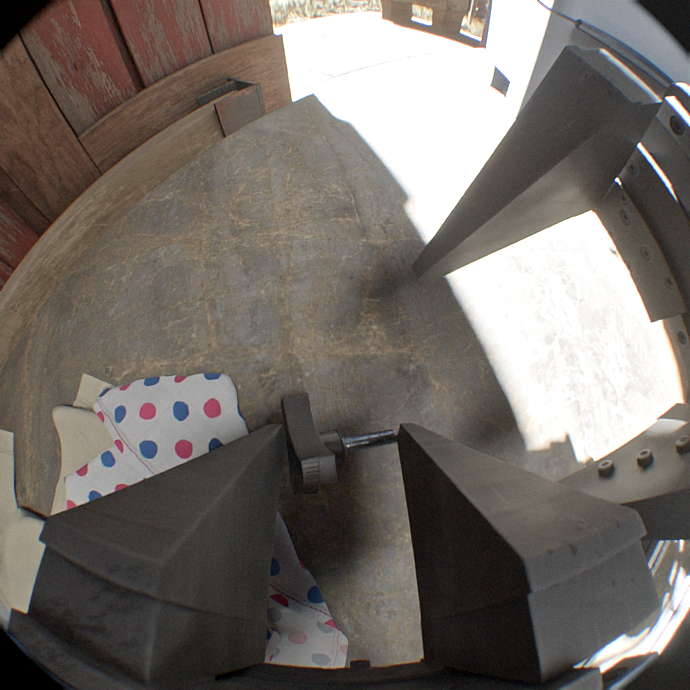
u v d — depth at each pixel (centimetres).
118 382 17.6
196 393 15.9
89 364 18.1
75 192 29.0
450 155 24.8
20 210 22.7
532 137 5.7
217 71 32.1
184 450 15.1
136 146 32.5
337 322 18.7
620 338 17.8
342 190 22.9
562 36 14.0
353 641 11.6
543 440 15.6
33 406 16.8
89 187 28.2
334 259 20.4
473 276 19.7
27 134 16.4
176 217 22.8
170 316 19.3
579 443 15.3
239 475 6.1
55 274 28.6
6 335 24.8
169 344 18.5
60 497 13.7
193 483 5.3
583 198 7.6
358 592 13.0
